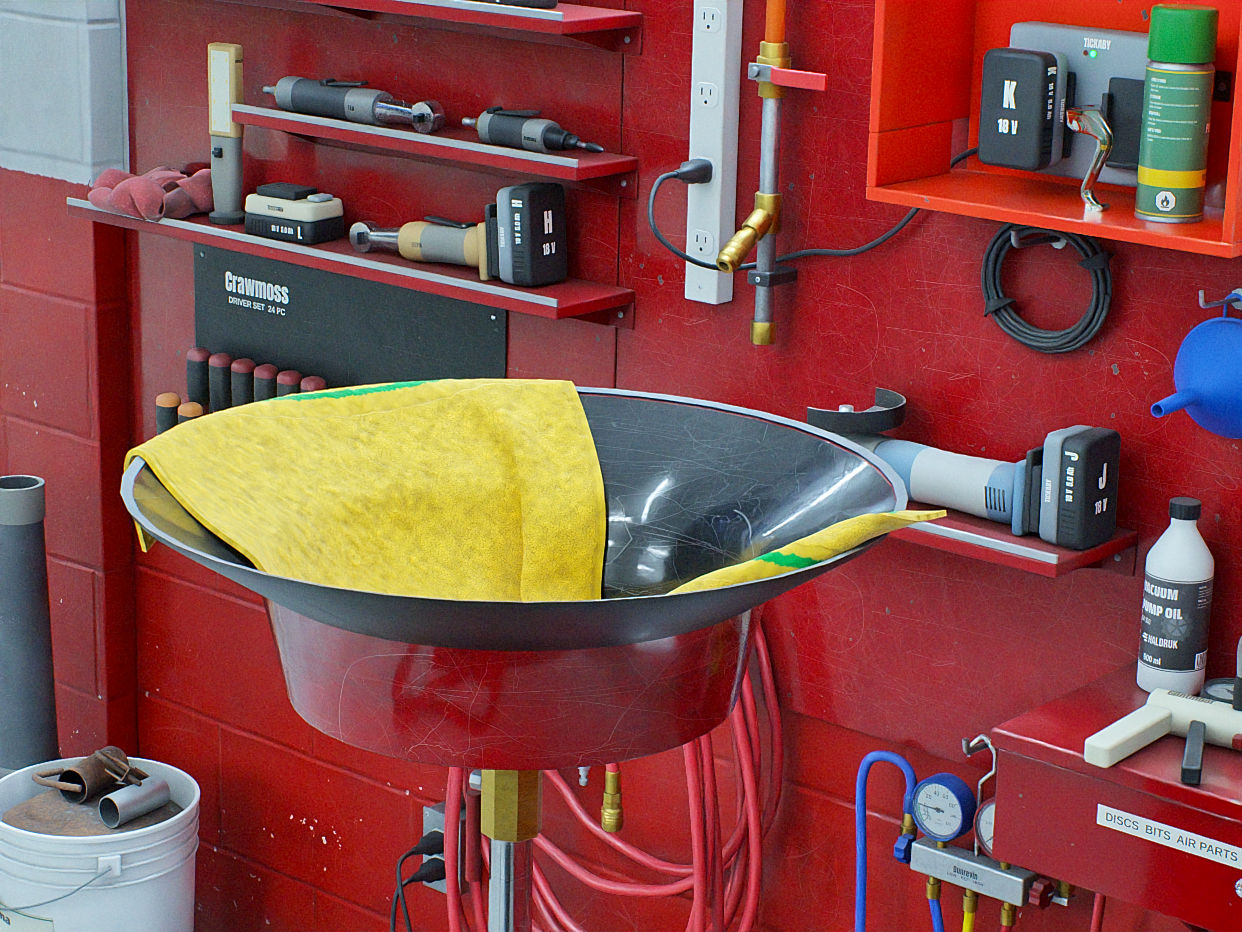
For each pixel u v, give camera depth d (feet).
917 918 10.417
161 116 12.331
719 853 10.492
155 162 12.421
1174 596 9.007
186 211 11.817
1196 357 8.896
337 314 11.797
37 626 12.827
